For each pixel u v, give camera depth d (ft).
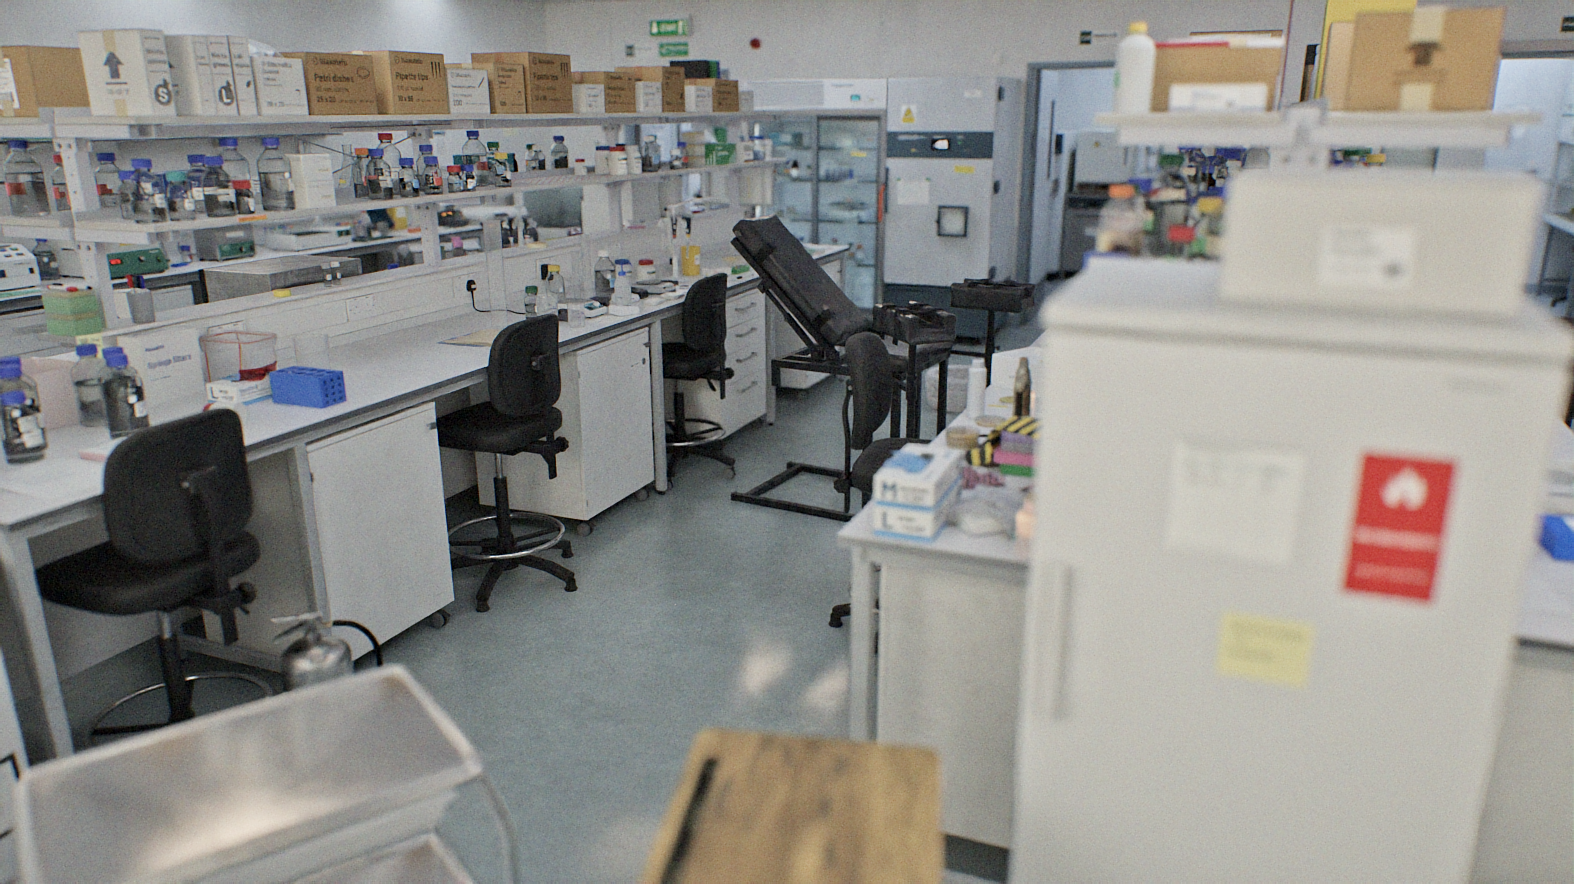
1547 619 6.298
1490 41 6.499
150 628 11.760
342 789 5.500
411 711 6.212
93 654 11.192
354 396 11.372
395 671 6.638
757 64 31.171
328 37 25.856
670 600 13.548
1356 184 4.479
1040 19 27.965
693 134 20.005
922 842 4.626
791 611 13.235
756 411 20.394
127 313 13.116
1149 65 7.182
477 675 11.770
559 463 15.306
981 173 26.634
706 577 14.210
